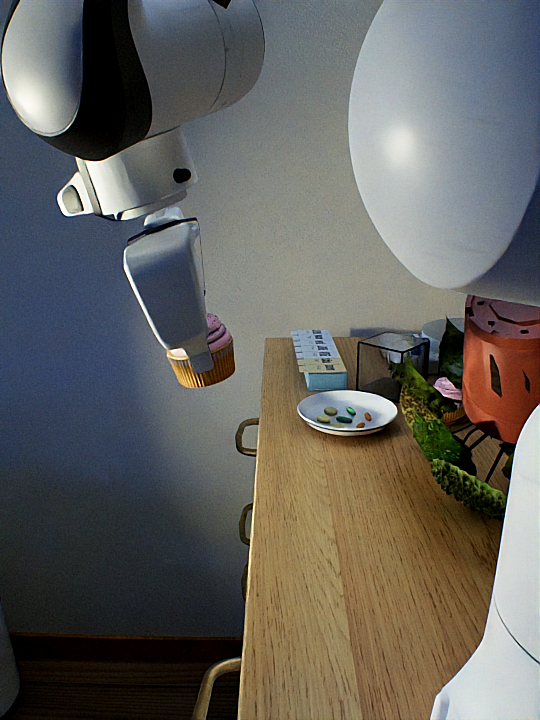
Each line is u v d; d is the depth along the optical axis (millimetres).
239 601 1416
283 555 513
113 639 1442
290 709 359
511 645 231
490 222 131
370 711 356
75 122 310
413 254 159
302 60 1041
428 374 953
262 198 1119
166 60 321
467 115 123
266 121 1075
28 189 1111
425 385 550
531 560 216
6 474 1307
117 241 1144
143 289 422
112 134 321
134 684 1393
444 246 145
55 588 1407
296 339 1053
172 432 1272
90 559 1378
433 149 131
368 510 580
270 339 1159
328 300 1182
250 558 509
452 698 264
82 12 278
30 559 1380
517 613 227
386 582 476
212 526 1347
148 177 440
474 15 119
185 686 1389
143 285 422
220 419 1263
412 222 148
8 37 303
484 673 256
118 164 433
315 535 541
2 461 1296
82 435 1275
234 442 1280
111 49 288
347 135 1082
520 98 115
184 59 332
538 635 216
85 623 1441
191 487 1315
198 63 342
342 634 421
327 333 1086
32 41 291
